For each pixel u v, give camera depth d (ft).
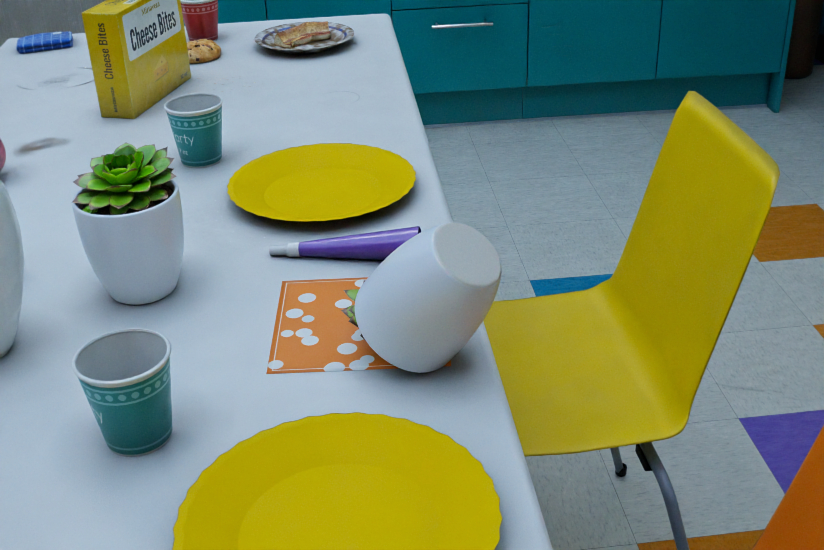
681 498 5.742
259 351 2.927
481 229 8.862
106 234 2.980
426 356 2.694
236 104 4.854
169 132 4.547
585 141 10.616
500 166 10.091
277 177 4.027
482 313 2.642
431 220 3.656
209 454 2.517
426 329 2.615
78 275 3.372
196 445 2.550
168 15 4.934
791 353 7.000
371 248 3.346
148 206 3.067
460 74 10.607
